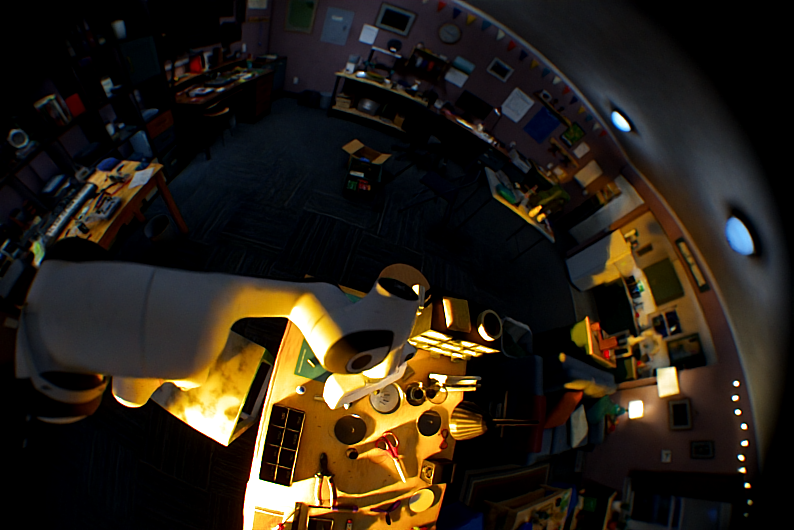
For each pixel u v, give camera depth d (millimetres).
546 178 2790
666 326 2199
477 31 1274
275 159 1993
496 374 1780
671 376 1086
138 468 748
